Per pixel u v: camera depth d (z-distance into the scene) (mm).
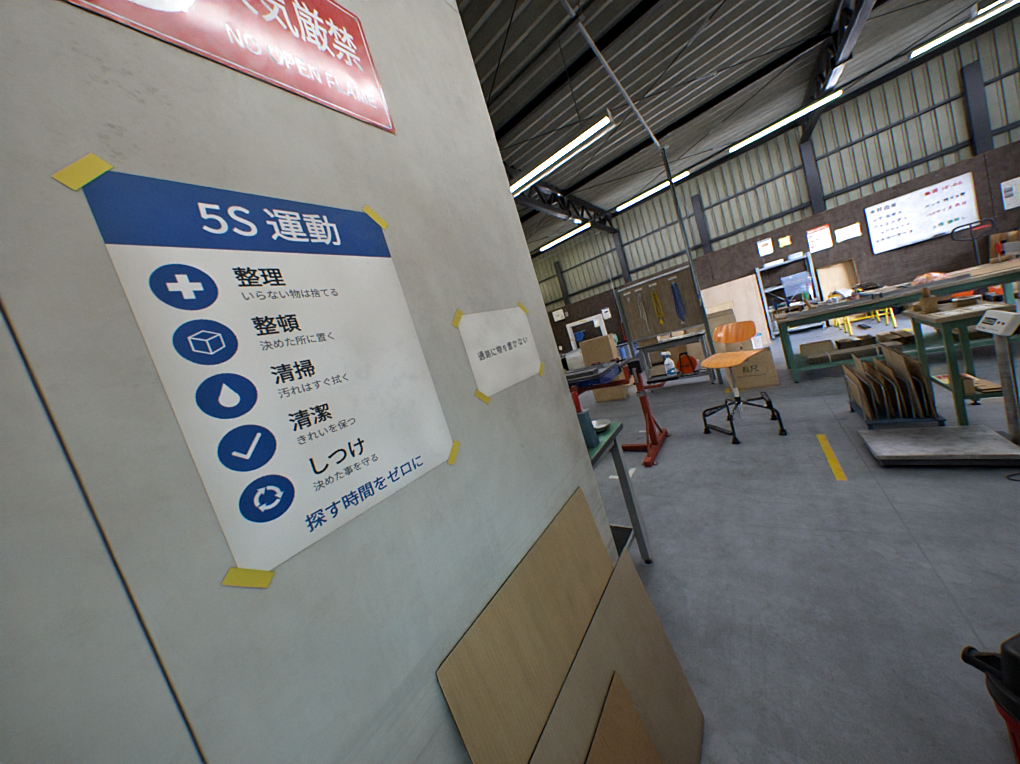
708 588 1555
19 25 329
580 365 8624
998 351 1733
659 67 3516
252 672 374
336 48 616
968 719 916
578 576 884
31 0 338
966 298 2102
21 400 291
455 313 736
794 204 6111
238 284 430
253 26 505
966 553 1355
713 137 5500
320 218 533
